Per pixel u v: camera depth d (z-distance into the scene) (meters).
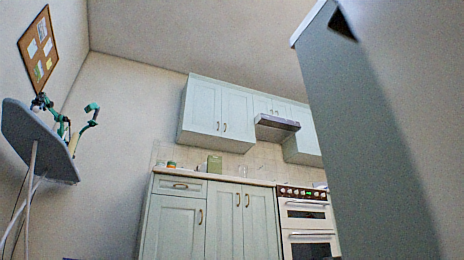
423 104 0.069
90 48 2.650
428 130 0.069
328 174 0.492
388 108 0.389
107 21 2.361
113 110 2.409
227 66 2.940
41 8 1.372
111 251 1.776
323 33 0.604
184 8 2.275
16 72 1.275
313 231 1.888
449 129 0.057
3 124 1.046
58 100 2.064
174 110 2.701
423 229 0.292
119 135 2.300
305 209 1.970
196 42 2.627
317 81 0.591
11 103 0.908
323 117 0.544
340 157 0.471
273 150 2.954
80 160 2.035
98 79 2.520
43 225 1.665
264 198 1.915
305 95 3.437
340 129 0.487
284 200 1.937
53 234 1.665
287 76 3.100
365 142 0.421
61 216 1.753
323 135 0.531
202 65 2.922
